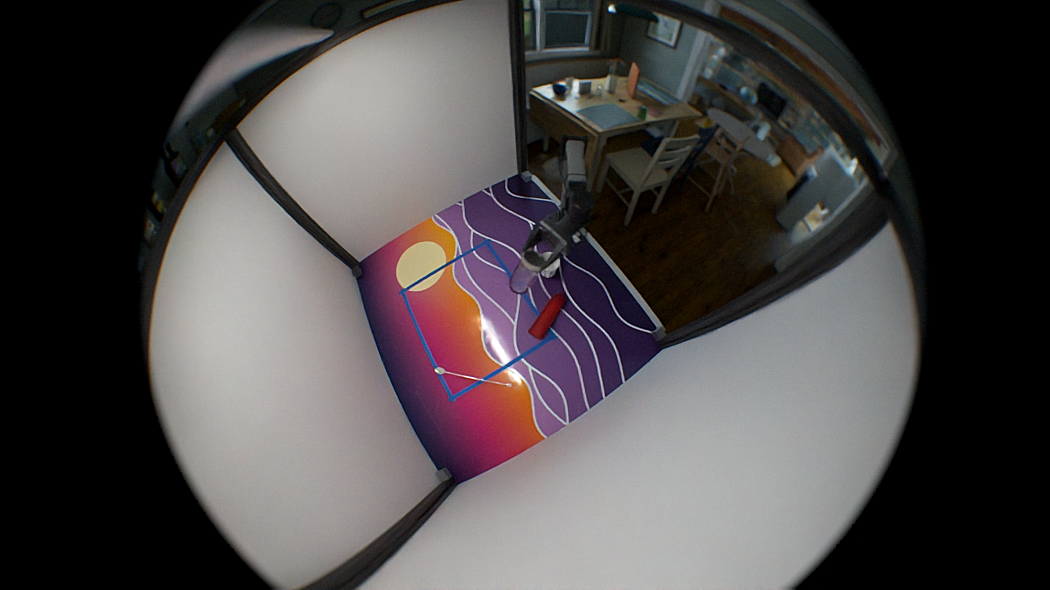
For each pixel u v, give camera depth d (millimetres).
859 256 116
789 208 1950
